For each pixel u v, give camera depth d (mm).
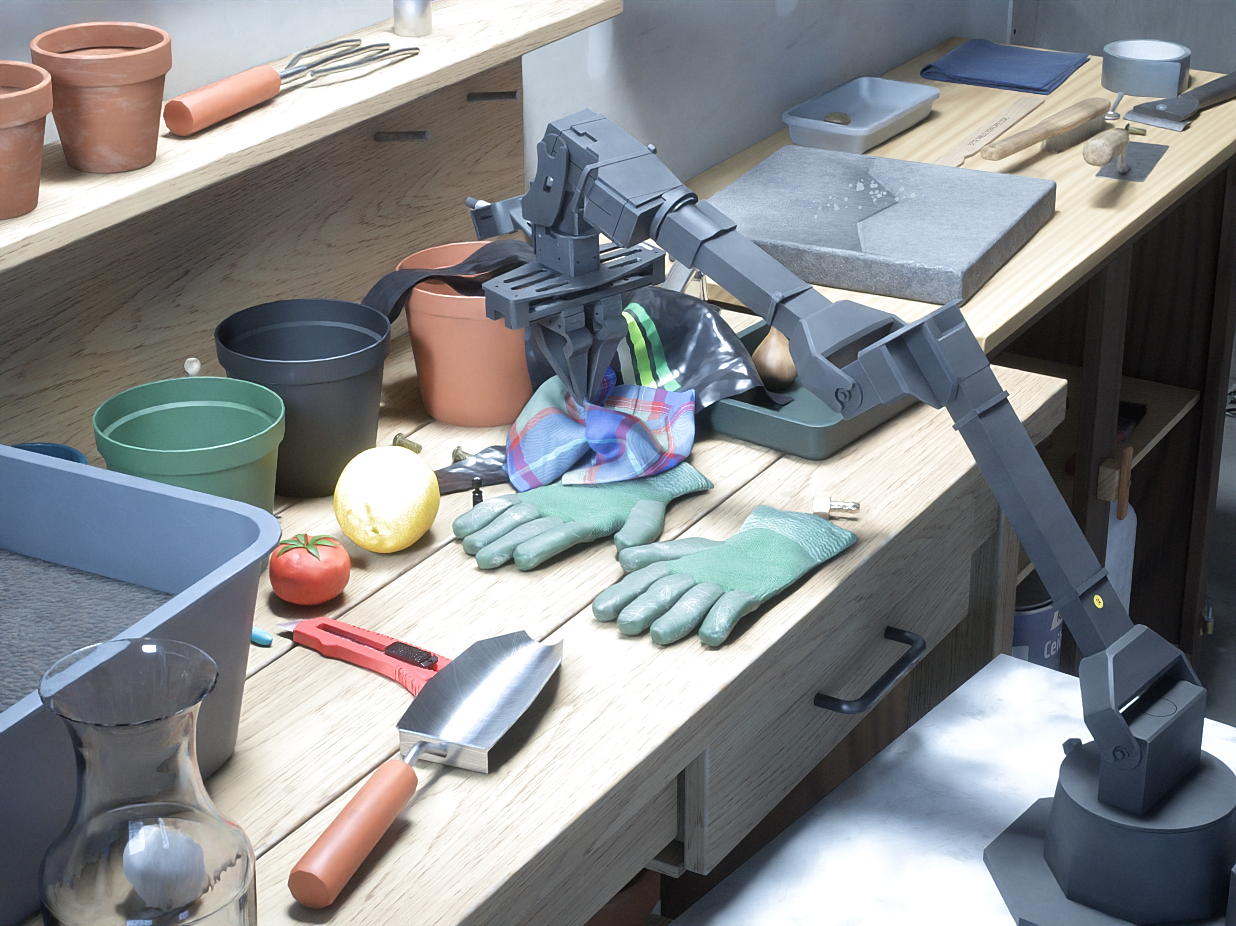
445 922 1387
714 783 1687
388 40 2049
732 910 1715
